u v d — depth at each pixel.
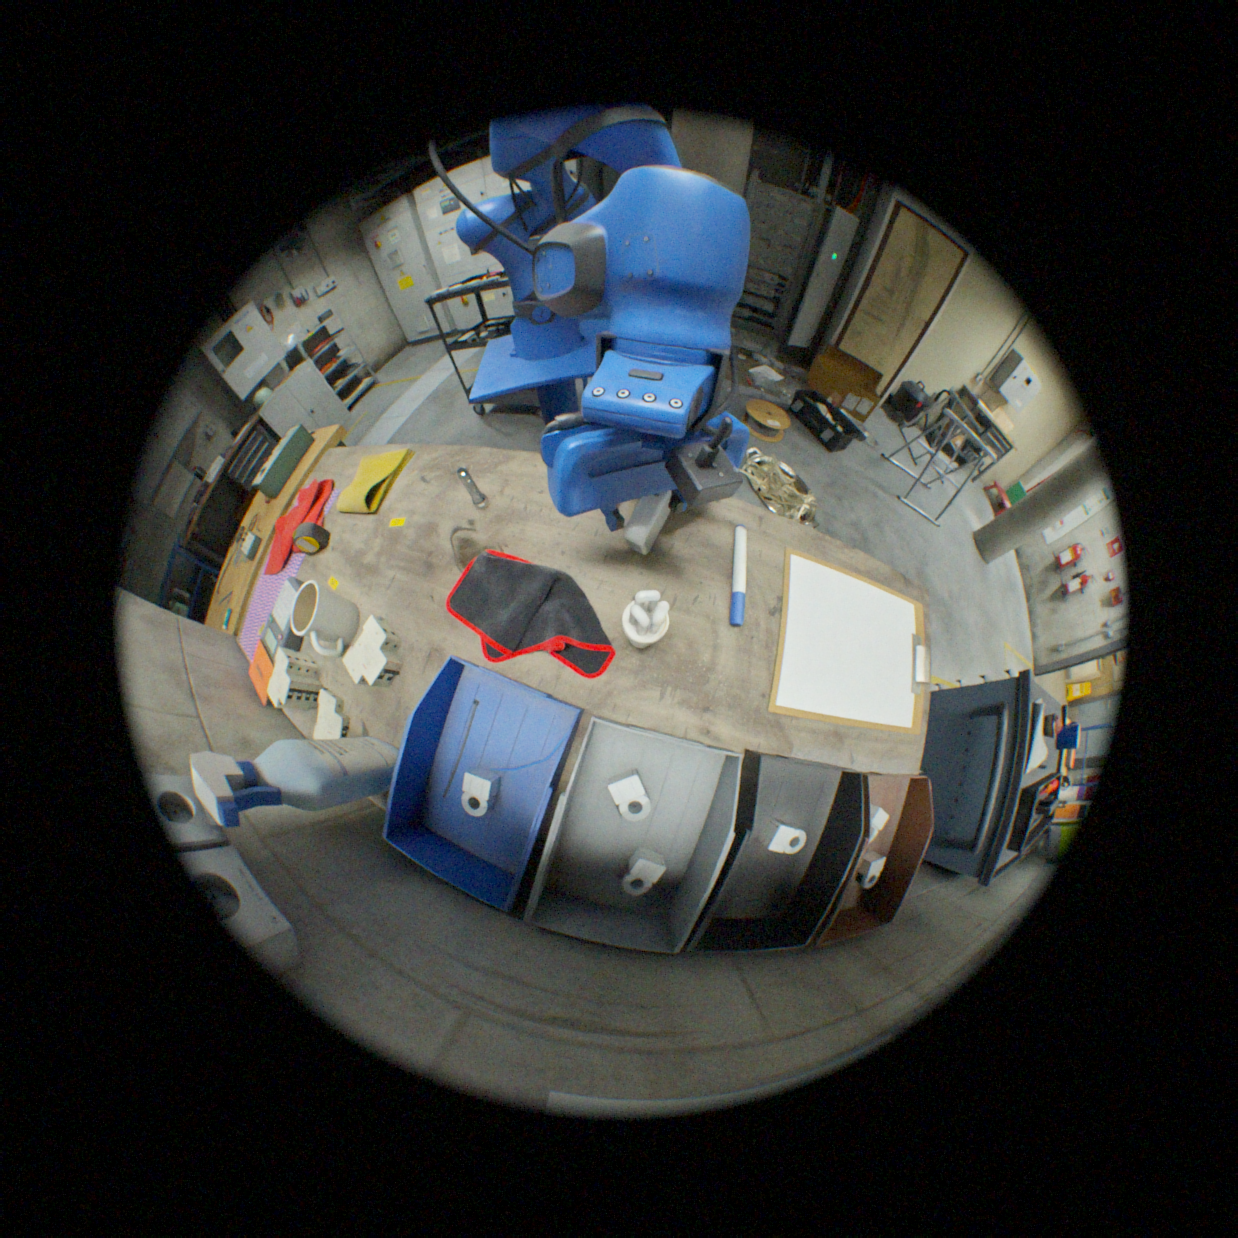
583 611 0.341
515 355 0.485
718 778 0.293
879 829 0.232
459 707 0.314
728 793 0.254
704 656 0.338
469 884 0.202
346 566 0.375
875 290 0.796
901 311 0.810
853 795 0.246
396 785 0.223
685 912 0.203
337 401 1.511
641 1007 0.099
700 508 0.396
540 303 0.356
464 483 0.338
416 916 0.134
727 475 0.187
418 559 0.375
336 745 0.212
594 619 0.339
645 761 0.300
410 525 0.393
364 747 0.246
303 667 0.286
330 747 0.199
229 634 0.317
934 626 1.165
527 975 0.118
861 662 0.329
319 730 0.279
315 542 0.358
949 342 0.787
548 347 0.456
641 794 0.263
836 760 0.296
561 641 0.320
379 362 2.001
